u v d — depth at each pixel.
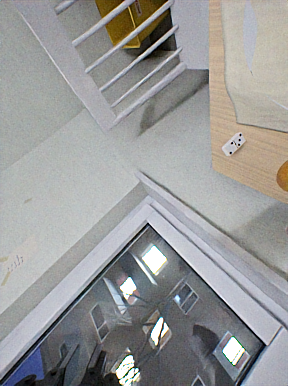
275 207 0.553
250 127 0.375
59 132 1.327
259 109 0.321
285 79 0.259
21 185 1.112
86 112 1.351
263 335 0.501
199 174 0.704
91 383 0.169
